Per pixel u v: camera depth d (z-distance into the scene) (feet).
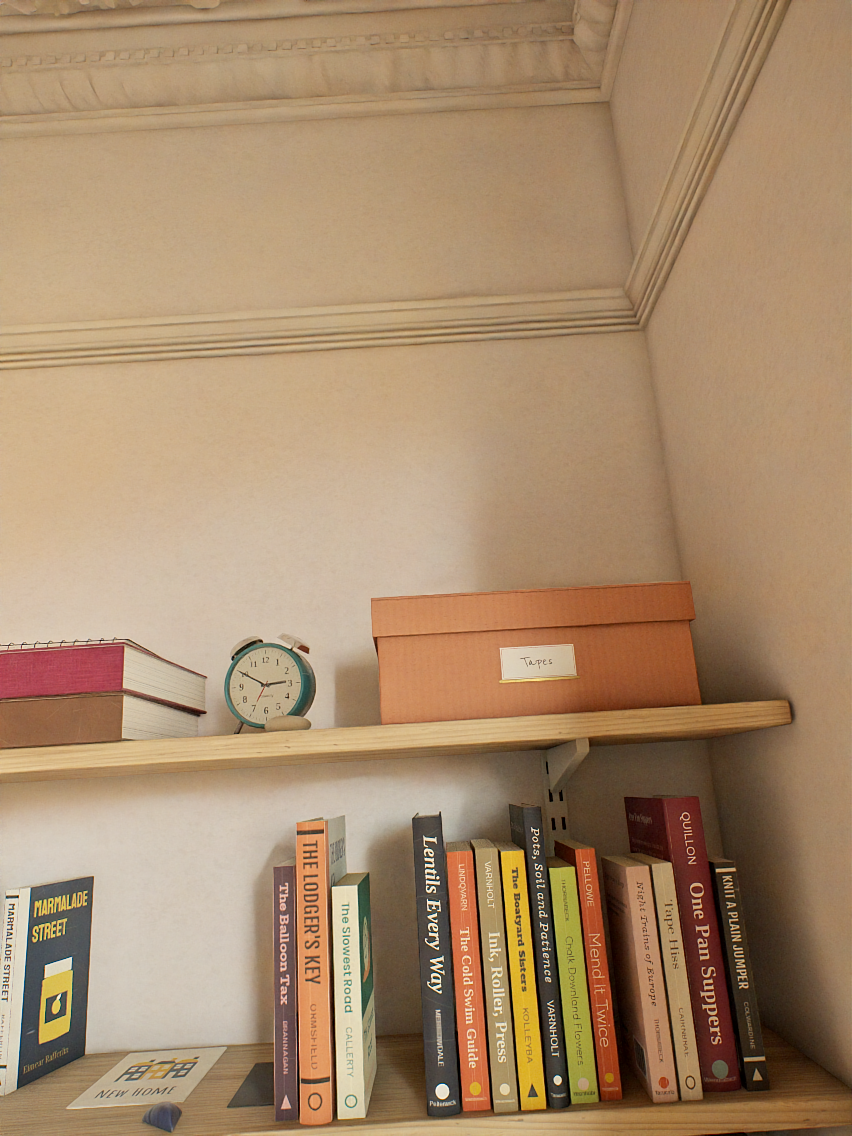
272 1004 2.854
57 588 3.284
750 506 2.529
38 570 3.306
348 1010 2.153
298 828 2.268
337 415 3.477
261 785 3.060
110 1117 2.193
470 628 2.400
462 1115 2.059
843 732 2.039
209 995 2.865
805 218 2.069
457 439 3.438
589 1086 2.099
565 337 3.565
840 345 1.938
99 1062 2.674
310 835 2.253
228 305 3.635
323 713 3.130
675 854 2.270
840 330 1.934
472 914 2.216
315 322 3.535
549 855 2.976
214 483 3.400
